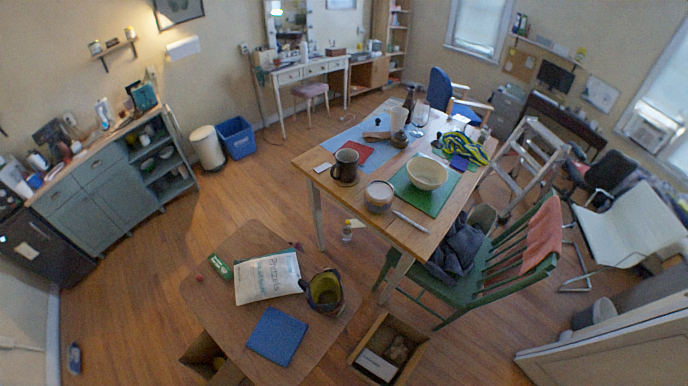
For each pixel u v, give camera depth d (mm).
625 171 811
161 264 1243
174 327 962
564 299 993
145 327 914
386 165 824
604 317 675
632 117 1074
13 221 452
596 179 1040
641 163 1128
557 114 1661
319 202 1026
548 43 1448
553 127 2072
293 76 1896
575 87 1546
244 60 1822
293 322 507
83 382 513
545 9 1292
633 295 556
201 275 565
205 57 1520
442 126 1062
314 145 2189
